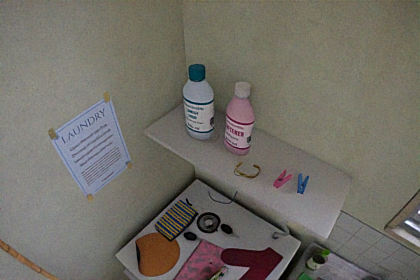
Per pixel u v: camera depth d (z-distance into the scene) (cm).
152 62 72.8
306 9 47.4
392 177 55.5
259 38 61.0
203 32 71.7
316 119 64.5
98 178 76.0
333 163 68.7
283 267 89.7
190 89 66.7
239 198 116.4
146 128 83.1
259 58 65.1
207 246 98.1
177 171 115.0
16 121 45.2
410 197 53.2
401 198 55.9
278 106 71.0
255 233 101.8
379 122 50.9
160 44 71.5
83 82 56.8
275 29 56.2
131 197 95.4
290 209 59.8
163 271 90.4
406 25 32.9
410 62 36.9
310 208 59.6
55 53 46.4
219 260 93.5
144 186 99.3
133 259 94.0
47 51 44.4
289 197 62.4
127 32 59.9
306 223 56.6
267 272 88.5
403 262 64.7
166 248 97.8
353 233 77.3
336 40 47.3
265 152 73.9
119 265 110.4
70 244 76.5
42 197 59.8
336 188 63.3
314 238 96.0
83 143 65.3
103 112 66.5
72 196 69.7
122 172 84.8
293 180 66.2
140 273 89.6
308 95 61.8
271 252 94.3
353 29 42.7
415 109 41.5
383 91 45.9
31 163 53.1
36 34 40.0
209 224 105.2
